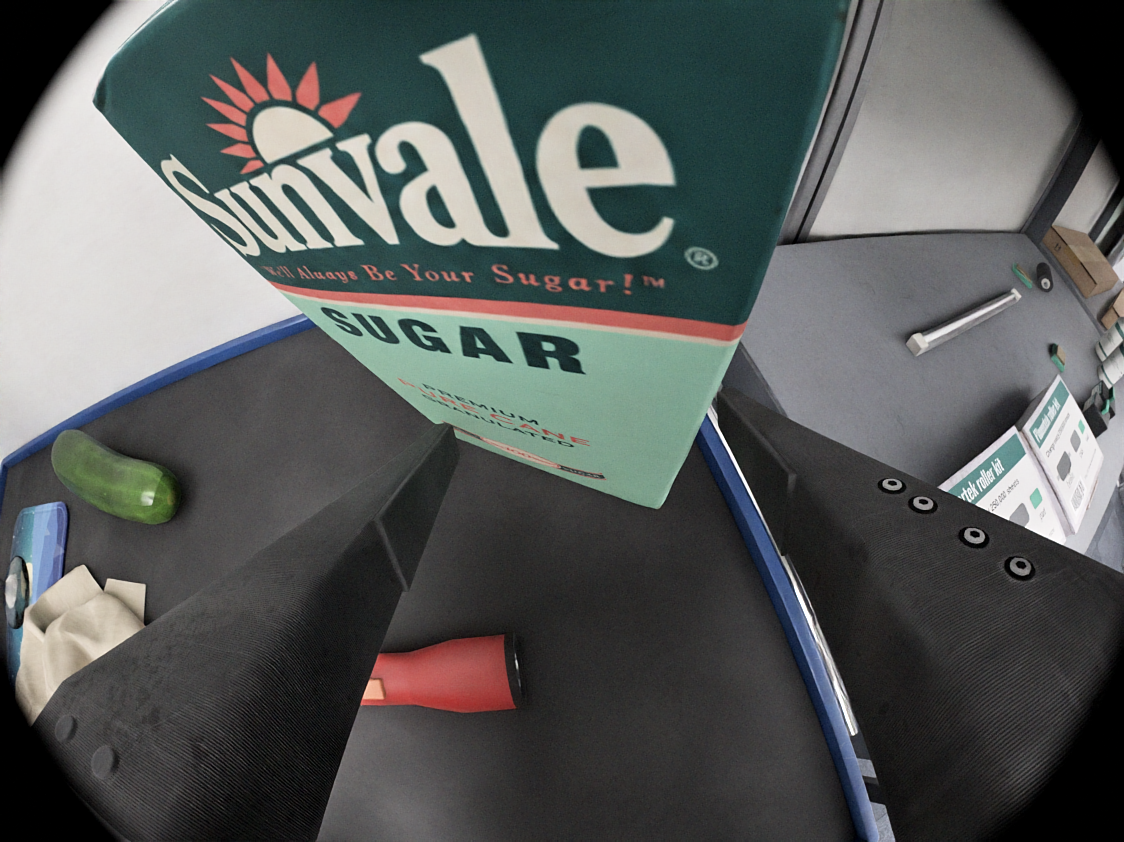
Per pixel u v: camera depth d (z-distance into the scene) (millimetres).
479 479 258
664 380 61
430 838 157
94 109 114
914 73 255
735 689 201
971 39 207
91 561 208
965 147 348
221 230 62
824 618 53
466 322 63
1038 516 209
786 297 366
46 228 143
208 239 230
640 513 250
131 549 218
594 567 235
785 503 66
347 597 58
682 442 84
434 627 216
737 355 345
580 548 240
